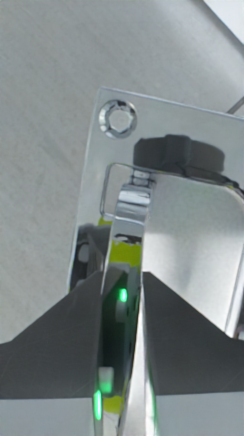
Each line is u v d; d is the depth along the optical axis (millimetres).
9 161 339
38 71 347
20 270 337
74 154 351
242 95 386
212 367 90
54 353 90
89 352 91
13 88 342
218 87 381
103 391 95
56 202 346
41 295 340
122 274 113
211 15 384
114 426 123
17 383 80
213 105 380
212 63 381
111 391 96
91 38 359
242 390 86
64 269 345
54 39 352
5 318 333
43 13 350
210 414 78
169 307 114
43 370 84
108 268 112
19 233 339
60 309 108
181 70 375
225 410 79
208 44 381
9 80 342
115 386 120
